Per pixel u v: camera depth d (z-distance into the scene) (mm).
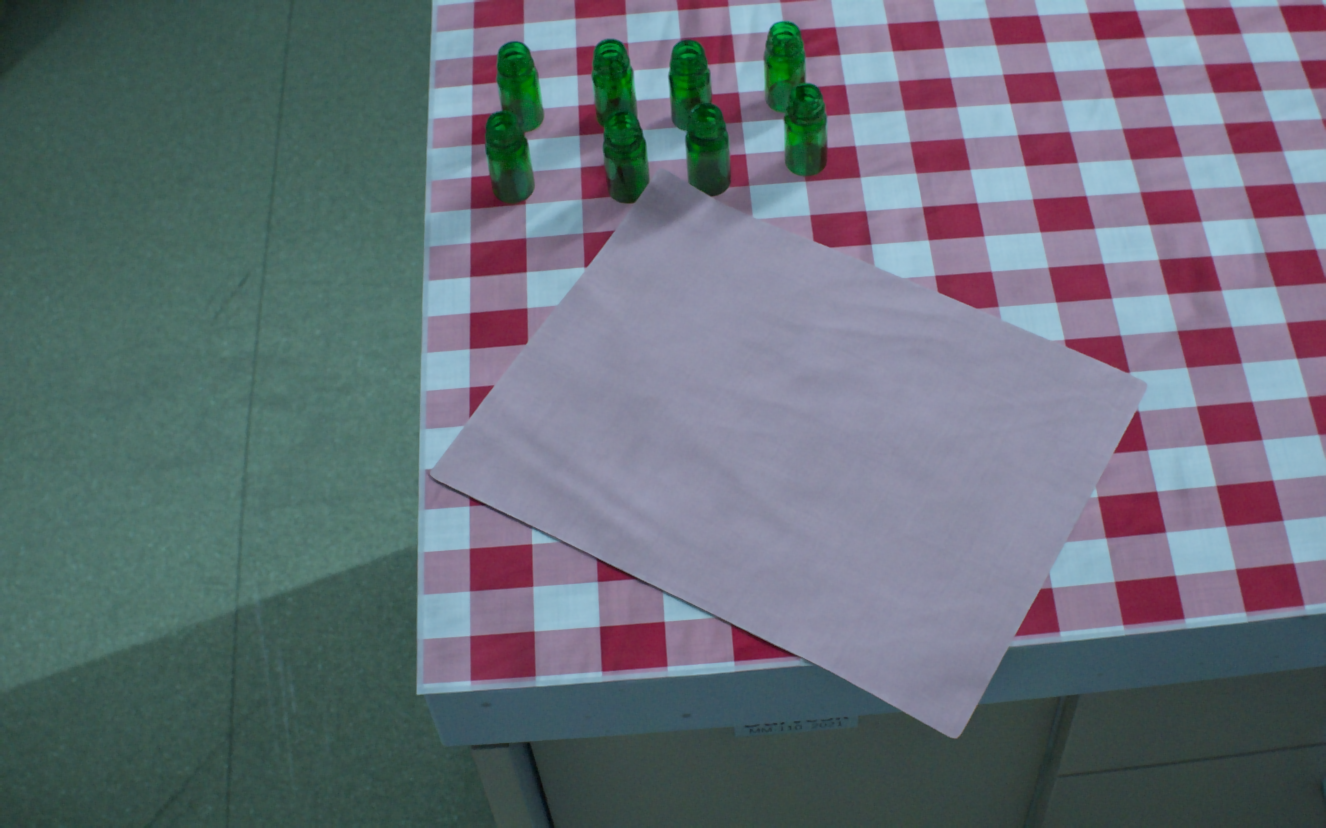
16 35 2315
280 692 1768
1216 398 885
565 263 952
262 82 2229
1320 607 818
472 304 940
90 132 2203
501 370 917
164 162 2165
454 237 966
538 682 821
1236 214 948
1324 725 942
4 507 1903
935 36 1029
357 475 1903
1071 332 911
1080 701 892
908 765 982
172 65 2258
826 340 914
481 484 879
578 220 967
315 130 2177
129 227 2111
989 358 903
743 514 862
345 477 1902
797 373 904
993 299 925
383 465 1908
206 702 1765
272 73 2237
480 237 965
